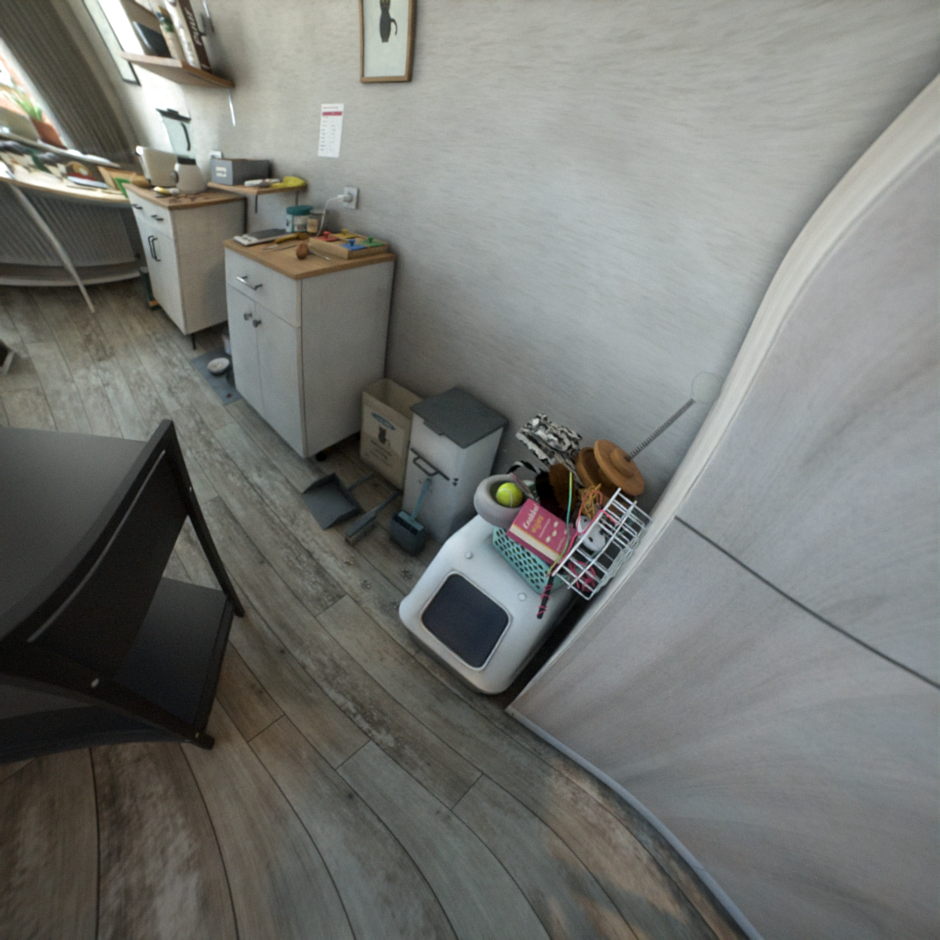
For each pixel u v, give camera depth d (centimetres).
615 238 84.3
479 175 98.4
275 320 122.8
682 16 58.1
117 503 48.5
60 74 224.3
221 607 97.8
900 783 35.2
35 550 46.1
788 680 37.5
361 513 146.3
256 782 74.3
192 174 180.7
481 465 128.6
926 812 35.1
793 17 52.5
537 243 98.0
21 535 47.4
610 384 102.2
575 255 93.0
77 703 45.6
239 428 167.8
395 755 86.6
